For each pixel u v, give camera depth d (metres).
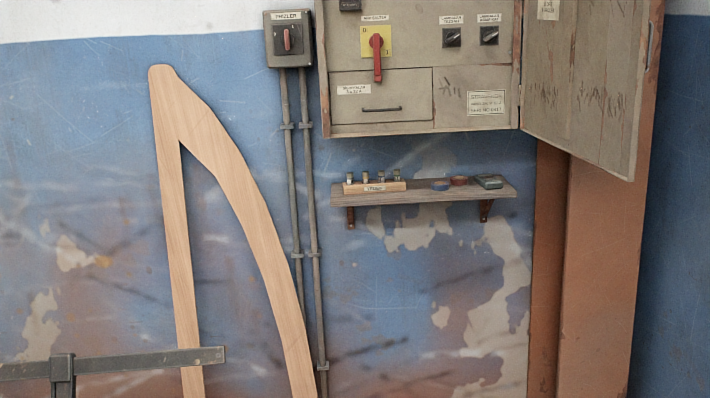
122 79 2.025
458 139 2.108
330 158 2.119
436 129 1.913
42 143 2.083
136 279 2.239
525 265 2.253
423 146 2.113
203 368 2.354
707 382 1.708
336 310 2.293
